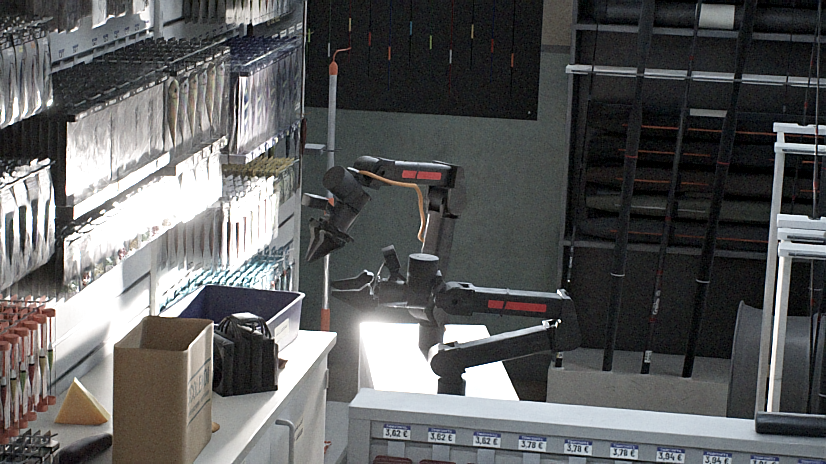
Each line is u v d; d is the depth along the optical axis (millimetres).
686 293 7512
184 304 4864
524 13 7403
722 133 7066
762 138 7121
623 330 7580
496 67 7461
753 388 6436
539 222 7559
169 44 4759
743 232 7201
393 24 7490
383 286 4279
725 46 7301
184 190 4657
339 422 6600
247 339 4482
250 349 4490
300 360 4765
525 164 7522
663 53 7342
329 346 4940
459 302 4281
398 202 7632
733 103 7039
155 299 5083
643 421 2708
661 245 7180
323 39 7545
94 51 4491
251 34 5840
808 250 4456
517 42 7429
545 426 2689
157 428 3902
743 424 2712
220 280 5500
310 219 4627
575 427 2682
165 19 5030
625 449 2683
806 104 6084
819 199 7060
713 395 7228
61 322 4411
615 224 7274
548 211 7545
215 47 4848
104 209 4122
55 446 3802
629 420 2710
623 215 7173
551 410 2742
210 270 5552
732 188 7164
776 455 2652
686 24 7096
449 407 2739
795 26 7026
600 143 7236
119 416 3904
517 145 7512
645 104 7391
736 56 7009
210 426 4125
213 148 4801
